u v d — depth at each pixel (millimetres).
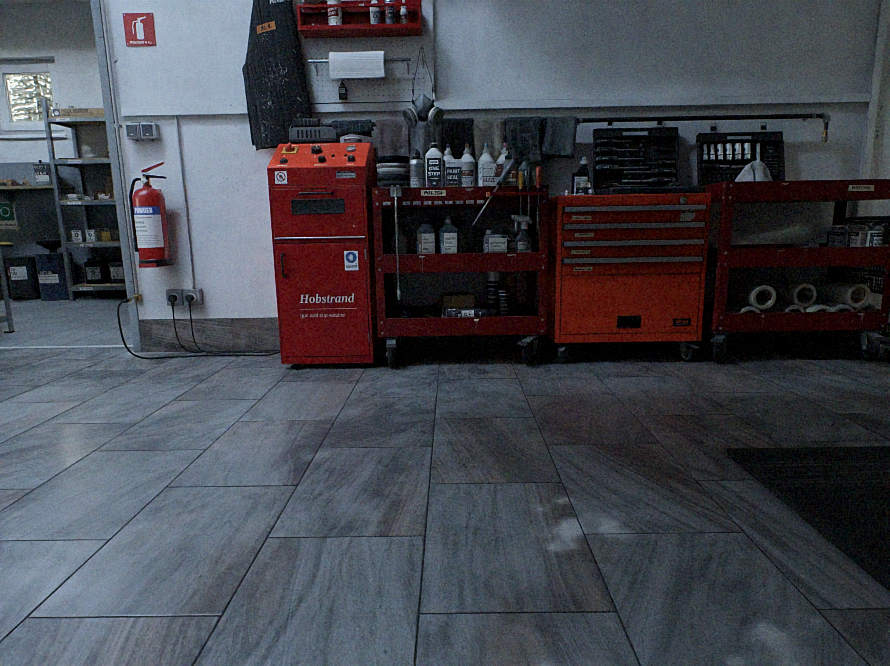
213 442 1793
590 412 2009
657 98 2813
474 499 1395
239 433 1864
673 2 2753
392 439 1791
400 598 1033
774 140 2832
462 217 2953
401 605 1014
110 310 4676
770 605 997
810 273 2995
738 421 1895
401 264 2580
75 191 5530
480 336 3061
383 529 1266
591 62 2807
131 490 1475
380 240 2558
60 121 5028
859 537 1166
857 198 2501
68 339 3488
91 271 5434
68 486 1504
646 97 2836
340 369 2660
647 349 2957
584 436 1788
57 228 5598
